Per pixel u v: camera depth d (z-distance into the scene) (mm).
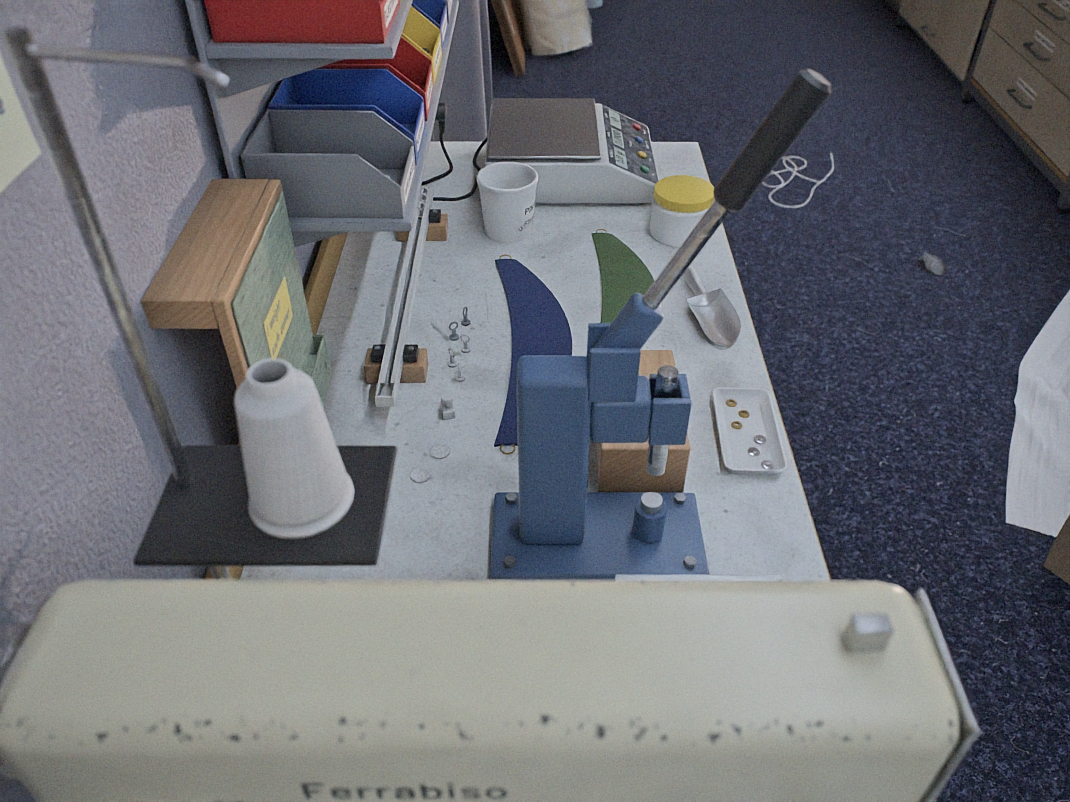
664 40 4675
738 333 1247
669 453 991
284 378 539
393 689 445
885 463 2336
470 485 1047
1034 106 3473
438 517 1010
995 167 3598
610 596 487
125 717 436
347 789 460
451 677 450
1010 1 3651
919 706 440
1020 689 1844
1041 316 2830
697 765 444
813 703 440
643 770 447
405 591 491
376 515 609
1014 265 3053
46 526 614
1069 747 1749
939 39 4260
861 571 2071
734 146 3738
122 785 458
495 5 4075
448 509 1019
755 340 1258
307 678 449
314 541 592
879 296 2912
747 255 3098
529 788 460
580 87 4205
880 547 2125
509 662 456
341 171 944
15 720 436
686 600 485
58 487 629
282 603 483
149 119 776
